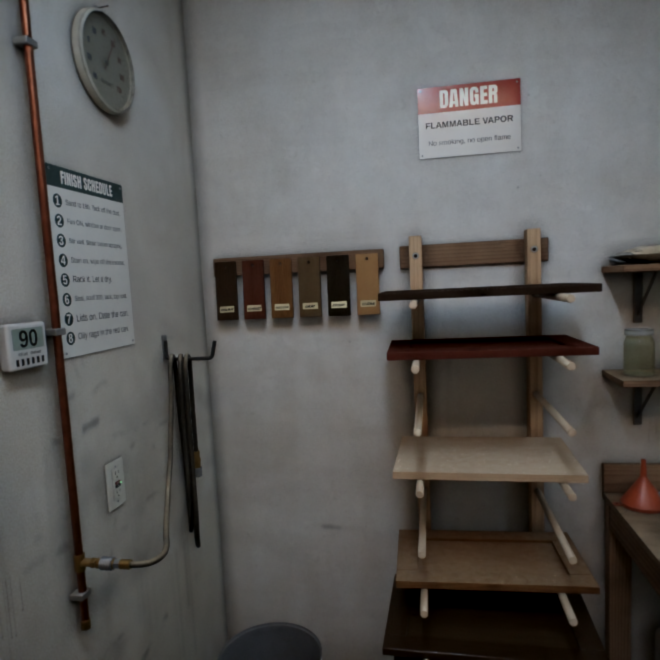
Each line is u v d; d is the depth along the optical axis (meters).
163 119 1.606
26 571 1.017
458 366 1.729
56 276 1.119
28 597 1.020
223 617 1.930
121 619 1.314
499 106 1.625
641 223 1.597
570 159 1.611
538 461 1.403
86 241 1.221
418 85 1.661
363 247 1.740
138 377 1.424
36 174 1.053
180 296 1.678
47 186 1.101
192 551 1.704
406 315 1.740
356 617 1.877
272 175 1.765
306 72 1.713
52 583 1.084
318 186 1.744
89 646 1.191
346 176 1.726
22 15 1.021
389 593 1.848
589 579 1.390
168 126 1.636
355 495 1.832
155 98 1.563
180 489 1.638
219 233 1.816
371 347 1.770
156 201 1.549
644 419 1.652
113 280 1.320
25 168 1.047
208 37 1.753
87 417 1.210
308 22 1.696
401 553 1.570
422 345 1.549
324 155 1.731
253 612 1.941
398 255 1.724
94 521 1.223
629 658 1.667
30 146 1.062
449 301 1.713
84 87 1.237
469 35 1.622
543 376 1.689
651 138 1.569
